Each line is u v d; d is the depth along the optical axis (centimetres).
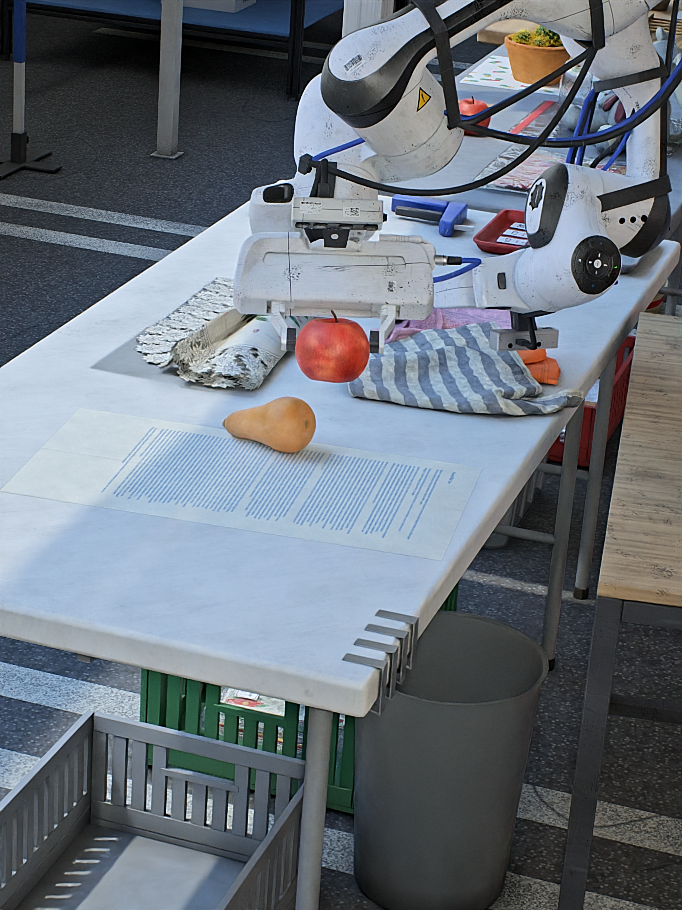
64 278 550.1
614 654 231.3
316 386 279.4
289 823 286.8
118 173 644.5
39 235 582.1
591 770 237.0
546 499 439.4
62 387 273.2
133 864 305.4
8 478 245.8
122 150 669.1
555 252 265.8
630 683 368.7
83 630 214.8
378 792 295.7
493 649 308.1
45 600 218.3
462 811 292.8
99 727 307.7
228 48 815.0
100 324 296.1
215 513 240.6
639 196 269.8
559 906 244.1
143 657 213.6
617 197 268.5
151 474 249.5
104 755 309.3
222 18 751.4
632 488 252.8
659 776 340.8
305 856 230.0
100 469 249.9
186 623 215.7
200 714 345.8
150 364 282.9
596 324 309.9
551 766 341.4
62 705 349.0
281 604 220.9
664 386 285.4
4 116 698.5
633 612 229.3
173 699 326.7
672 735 353.1
